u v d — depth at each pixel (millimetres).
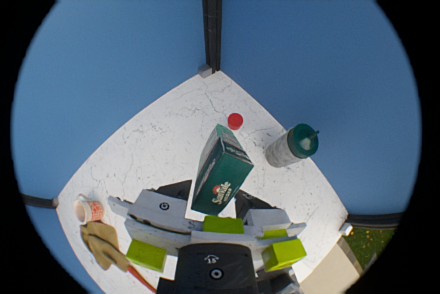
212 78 481
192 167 358
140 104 403
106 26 150
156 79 376
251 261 58
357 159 194
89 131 299
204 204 144
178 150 376
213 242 65
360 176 195
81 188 304
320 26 129
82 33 116
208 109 428
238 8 230
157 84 394
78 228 229
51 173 204
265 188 335
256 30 248
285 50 229
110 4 115
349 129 193
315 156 337
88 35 132
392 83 60
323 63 175
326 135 264
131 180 337
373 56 75
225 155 130
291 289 122
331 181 313
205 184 138
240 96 449
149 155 369
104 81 246
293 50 213
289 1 135
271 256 62
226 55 404
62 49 98
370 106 124
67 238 179
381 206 115
